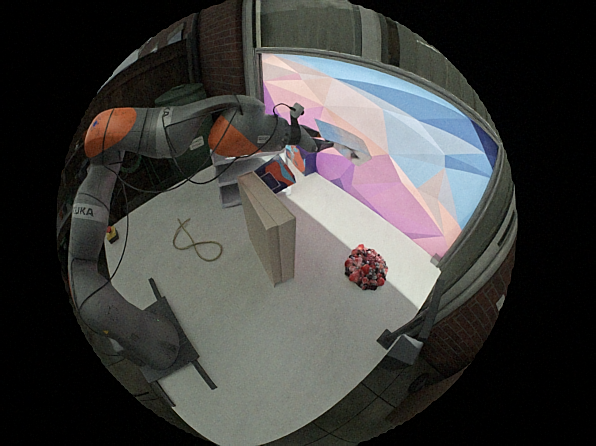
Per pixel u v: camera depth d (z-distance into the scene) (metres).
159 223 1.019
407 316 0.697
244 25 0.951
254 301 0.768
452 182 0.626
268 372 0.596
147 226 1.007
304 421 0.464
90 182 0.335
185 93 1.395
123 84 1.210
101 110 1.185
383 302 0.746
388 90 0.638
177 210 1.077
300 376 0.586
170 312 0.695
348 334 0.677
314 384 0.564
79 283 0.278
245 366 0.608
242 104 0.450
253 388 0.554
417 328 1.202
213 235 0.967
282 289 0.800
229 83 1.431
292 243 0.663
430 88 0.472
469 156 0.508
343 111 0.868
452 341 0.856
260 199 0.630
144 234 0.972
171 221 1.027
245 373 0.590
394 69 0.527
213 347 0.646
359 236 0.954
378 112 0.737
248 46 1.091
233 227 0.997
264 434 0.419
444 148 0.588
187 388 0.524
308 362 0.618
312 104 0.979
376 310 0.728
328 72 0.787
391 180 0.873
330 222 1.009
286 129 0.536
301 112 0.525
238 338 0.674
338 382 0.562
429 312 0.396
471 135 0.454
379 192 0.964
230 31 1.015
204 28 1.172
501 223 0.507
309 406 0.507
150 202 1.129
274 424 0.456
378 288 0.786
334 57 0.674
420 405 0.577
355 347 0.643
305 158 1.134
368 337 0.662
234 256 0.896
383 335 0.650
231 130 0.471
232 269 0.856
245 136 0.485
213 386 0.532
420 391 0.820
